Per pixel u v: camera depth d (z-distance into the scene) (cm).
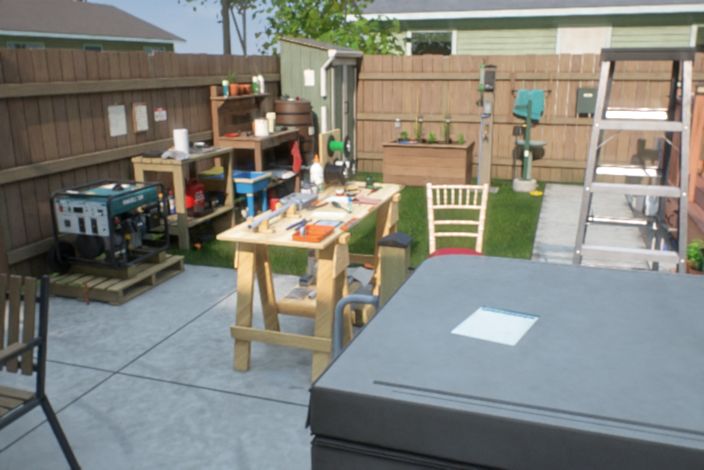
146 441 289.6
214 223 686.4
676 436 95.6
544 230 650.8
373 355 124.5
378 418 107.8
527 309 153.1
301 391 333.2
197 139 688.3
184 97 665.8
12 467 271.4
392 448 108.4
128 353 378.1
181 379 346.5
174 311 442.1
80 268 483.1
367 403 107.9
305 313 382.9
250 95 749.5
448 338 133.9
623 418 101.0
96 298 459.0
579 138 873.0
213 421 305.6
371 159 976.9
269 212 384.3
